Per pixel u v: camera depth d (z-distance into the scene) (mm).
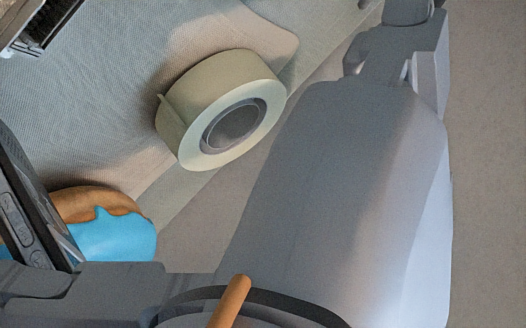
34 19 271
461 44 569
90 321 194
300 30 383
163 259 667
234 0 337
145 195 417
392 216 181
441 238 214
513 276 531
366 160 186
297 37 383
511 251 534
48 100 319
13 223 261
